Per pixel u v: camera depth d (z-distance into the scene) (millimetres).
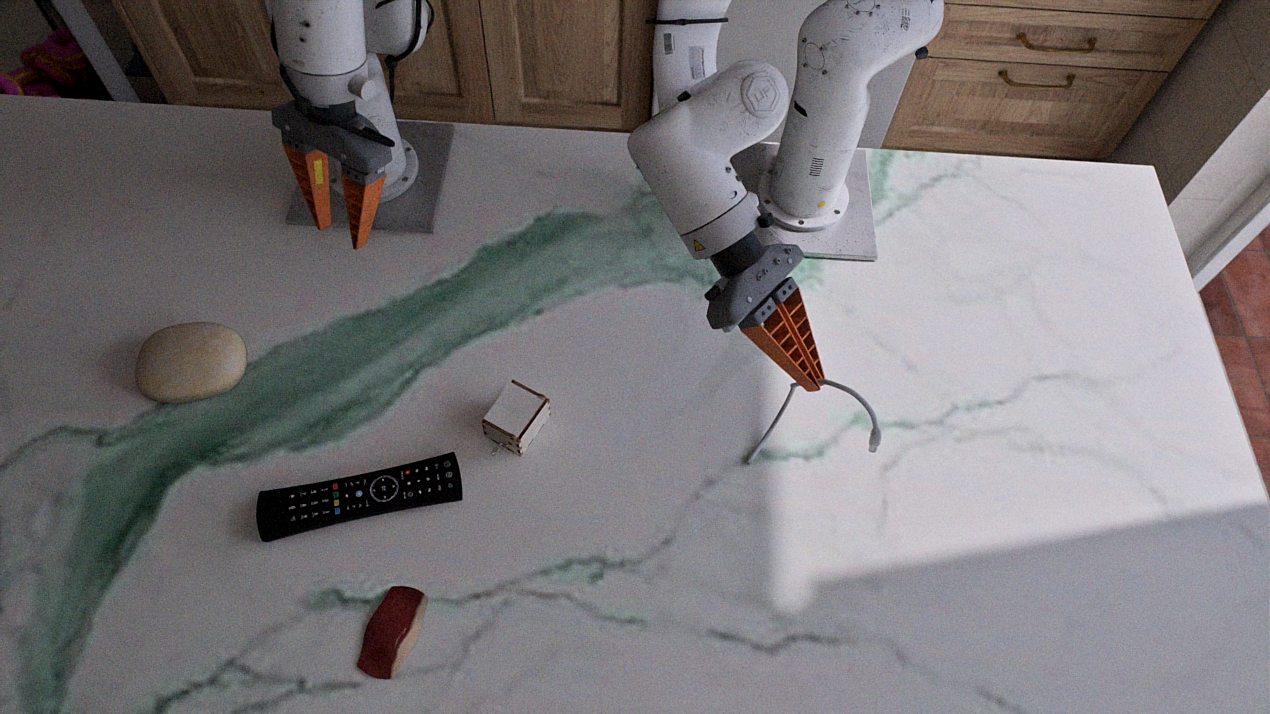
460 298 1118
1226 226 2054
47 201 1174
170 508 963
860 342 1104
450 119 2346
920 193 1235
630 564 948
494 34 2020
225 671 878
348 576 931
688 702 878
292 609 912
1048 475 1019
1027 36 1953
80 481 975
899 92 2072
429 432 1020
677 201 791
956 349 1104
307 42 736
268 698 867
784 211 1183
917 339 1110
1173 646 924
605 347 1088
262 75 2167
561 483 994
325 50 743
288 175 1212
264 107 2342
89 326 1077
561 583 935
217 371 1019
